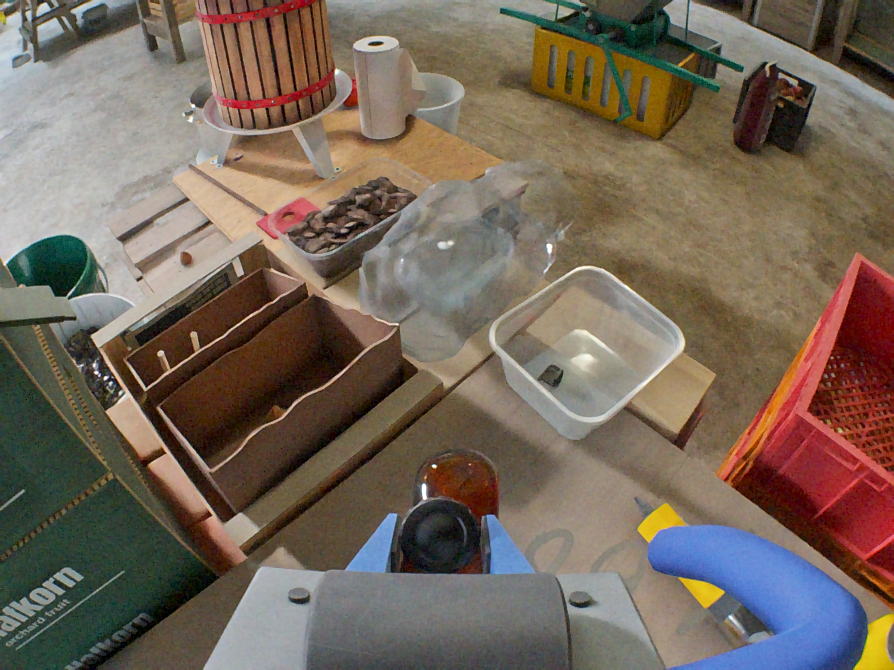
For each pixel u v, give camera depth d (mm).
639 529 523
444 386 723
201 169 1514
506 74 2456
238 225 1335
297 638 124
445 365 744
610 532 543
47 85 2934
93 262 1254
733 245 1663
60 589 392
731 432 1229
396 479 597
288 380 808
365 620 105
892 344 739
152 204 1448
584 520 554
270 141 1587
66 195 2011
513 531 552
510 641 101
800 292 1520
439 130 1580
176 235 1350
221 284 863
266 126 1316
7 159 2314
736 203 1810
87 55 3201
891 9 2609
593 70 2076
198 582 555
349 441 617
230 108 1297
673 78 1900
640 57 1904
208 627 487
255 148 1566
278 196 1402
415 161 1477
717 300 1509
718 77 2539
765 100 1833
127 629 501
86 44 3394
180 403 669
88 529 387
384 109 1489
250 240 844
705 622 466
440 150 1509
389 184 921
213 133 1590
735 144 2081
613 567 518
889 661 298
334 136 1582
